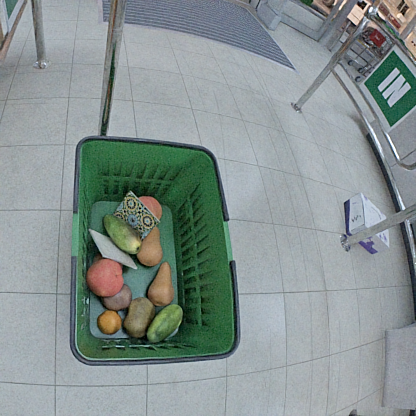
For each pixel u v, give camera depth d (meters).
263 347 0.865
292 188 1.049
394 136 0.956
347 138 1.231
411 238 0.561
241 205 1.001
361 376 0.836
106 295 0.587
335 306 0.917
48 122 1.052
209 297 0.555
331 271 0.957
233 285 0.472
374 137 0.683
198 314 0.589
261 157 1.077
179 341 0.598
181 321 0.668
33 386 0.807
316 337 0.880
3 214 0.941
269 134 1.126
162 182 0.666
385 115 0.566
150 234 0.695
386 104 0.536
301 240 0.983
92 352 0.484
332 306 0.917
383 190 1.154
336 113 1.298
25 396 0.797
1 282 0.882
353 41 0.561
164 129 1.072
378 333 0.893
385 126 0.588
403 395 0.644
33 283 0.887
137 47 1.239
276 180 1.050
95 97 1.102
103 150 0.565
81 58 1.182
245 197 1.012
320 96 1.326
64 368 0.826
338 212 1.045
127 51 1.220
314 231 1.000
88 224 0.702
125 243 0.637
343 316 0.907
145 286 0.701
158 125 1.076
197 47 1.293
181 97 1.137
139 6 1.413
